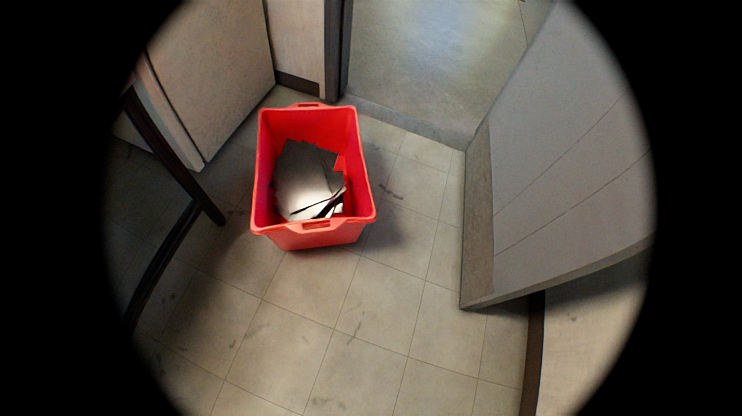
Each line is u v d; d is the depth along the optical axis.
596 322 0.708
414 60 1.847
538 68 0.819
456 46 2.075
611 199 0.439
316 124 1.091
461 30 2.259
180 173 0.707
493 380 0.916
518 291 0.681
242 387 0.782
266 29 1.157
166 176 1.094
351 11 1.187
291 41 1.226
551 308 0.945
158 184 1.069
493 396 0.887
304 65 1.329
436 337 0.966
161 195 1.047
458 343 0.967
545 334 0.922
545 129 0.720
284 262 1.010
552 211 0.615
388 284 1.035
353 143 1.071
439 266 1.108
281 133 1.098
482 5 2.749
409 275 1.067
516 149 0.874
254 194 0.803
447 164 1.398
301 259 1.027
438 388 0.879
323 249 1.061
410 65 1.804
